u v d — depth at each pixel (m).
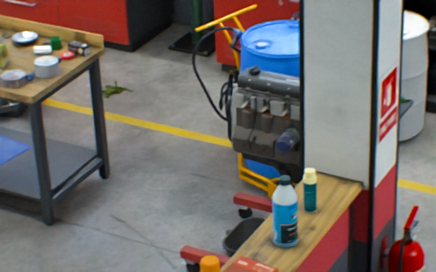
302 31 4.318
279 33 6.775
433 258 6.327
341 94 4.361
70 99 8.184
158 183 7.136
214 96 8.132
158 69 8.552
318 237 4.183
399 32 4.391
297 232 4.124
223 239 6.356
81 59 6.704
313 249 4.277
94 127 7.048
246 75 5.872
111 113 7.971
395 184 4.721
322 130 4.475
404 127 7.380
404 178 7.068
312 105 4.446
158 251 6.494
